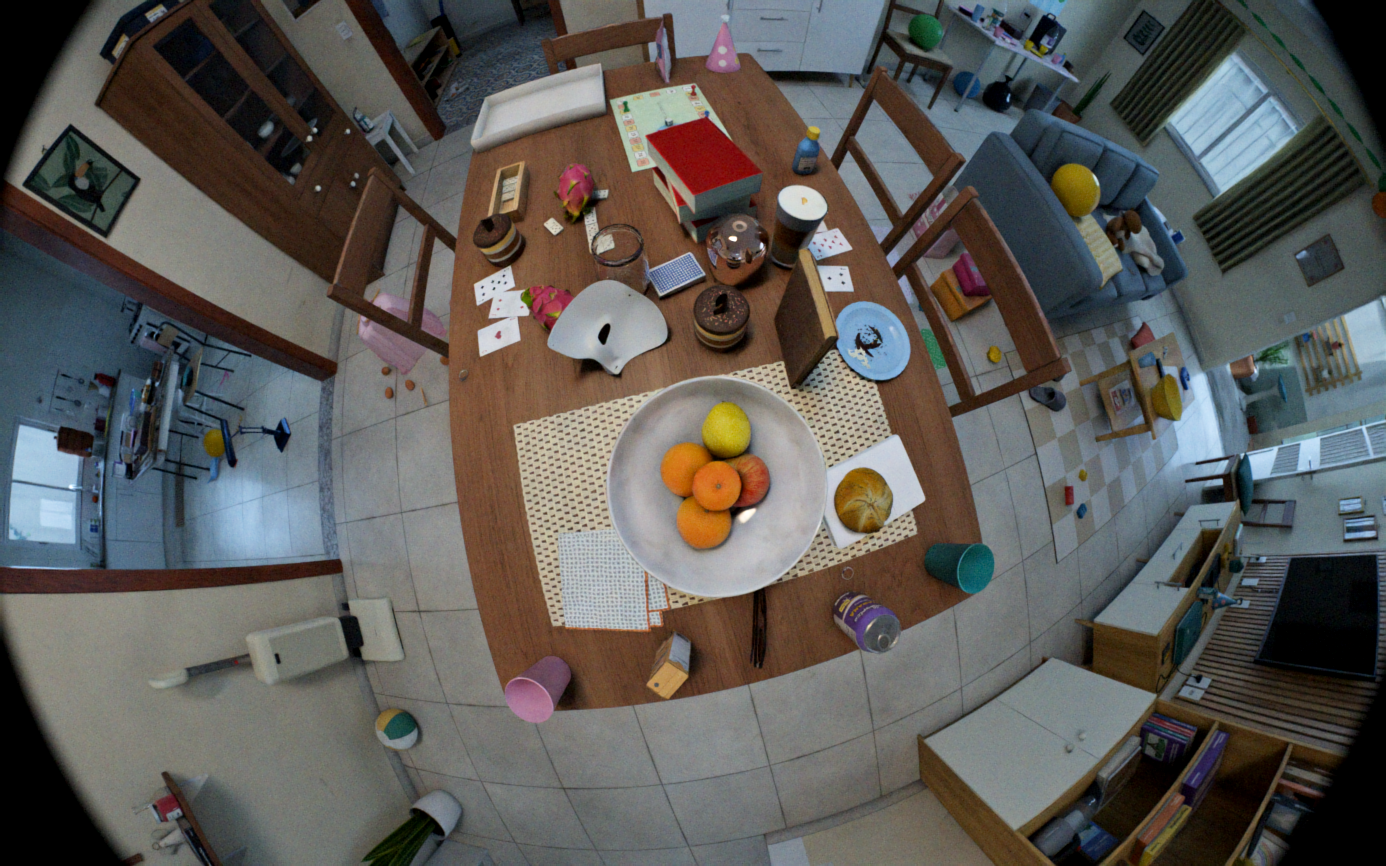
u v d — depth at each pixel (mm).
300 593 885
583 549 513
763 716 1078
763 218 660
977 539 514
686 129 554
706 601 505
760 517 507
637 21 713
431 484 1287
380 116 1367
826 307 407
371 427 1345
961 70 1898
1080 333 1435
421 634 1131
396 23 1449
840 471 517
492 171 718
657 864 861
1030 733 684
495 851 824
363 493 1271
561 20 1357
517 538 526
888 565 511
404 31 1598
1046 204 946
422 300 786
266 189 688
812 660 478
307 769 464
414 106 1496
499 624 491
